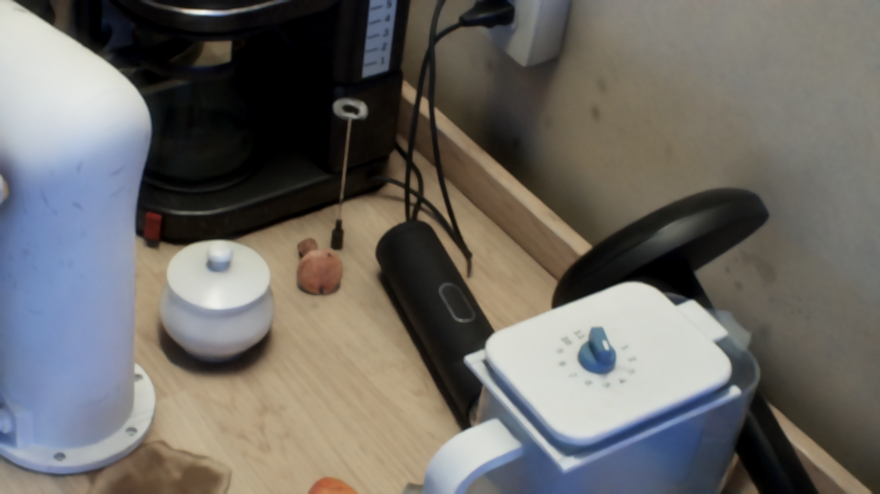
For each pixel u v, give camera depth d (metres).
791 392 1.305
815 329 1.261
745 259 1.298
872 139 1.156
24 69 1.045
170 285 1.272
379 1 1.348
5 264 1.113
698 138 1.297
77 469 1.207
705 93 1.275
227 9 1.265
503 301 1.402
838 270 1.222
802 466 1.165
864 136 1.161
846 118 1.169
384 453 1.259
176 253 1.402
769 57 1.209
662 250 1.124
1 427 1.199
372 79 1.405
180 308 1.271
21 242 1.089
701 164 1.304
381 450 1.261
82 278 1.111
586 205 1.439
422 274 1.339
